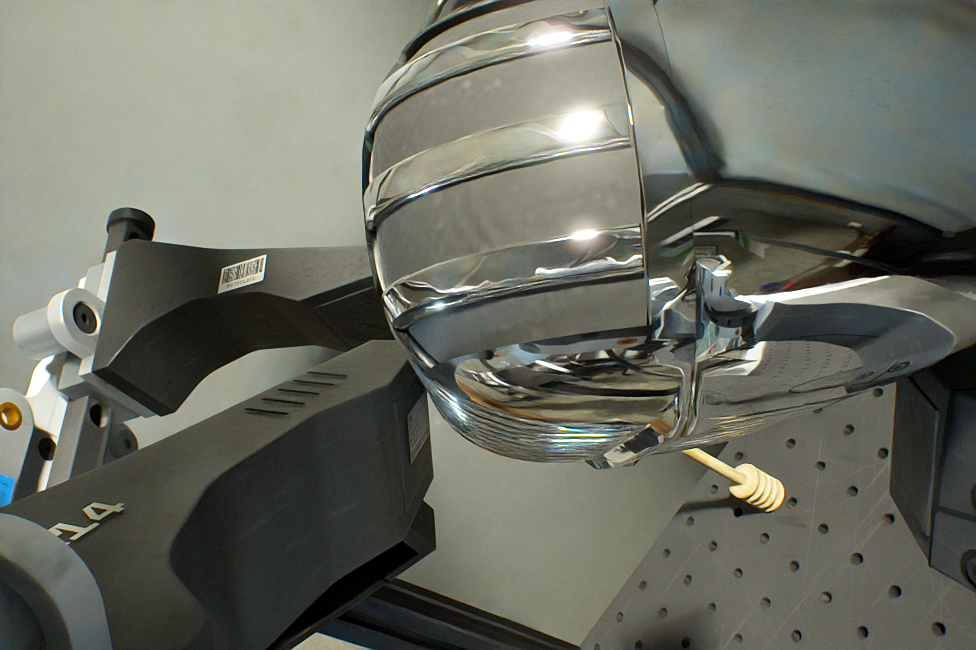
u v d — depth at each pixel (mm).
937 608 413
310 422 113
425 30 98
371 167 101
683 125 81
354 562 124
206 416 1282
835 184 81
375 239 99
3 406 207
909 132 83
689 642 519
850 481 476
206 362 230
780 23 85
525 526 1555
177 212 1162
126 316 219
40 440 219
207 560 95
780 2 86
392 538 129
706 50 84
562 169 83
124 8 1058
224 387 1274
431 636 495
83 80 1072
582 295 84
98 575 81
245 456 103
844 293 83
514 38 88
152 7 1067
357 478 122
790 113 82
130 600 77
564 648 560
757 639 478
